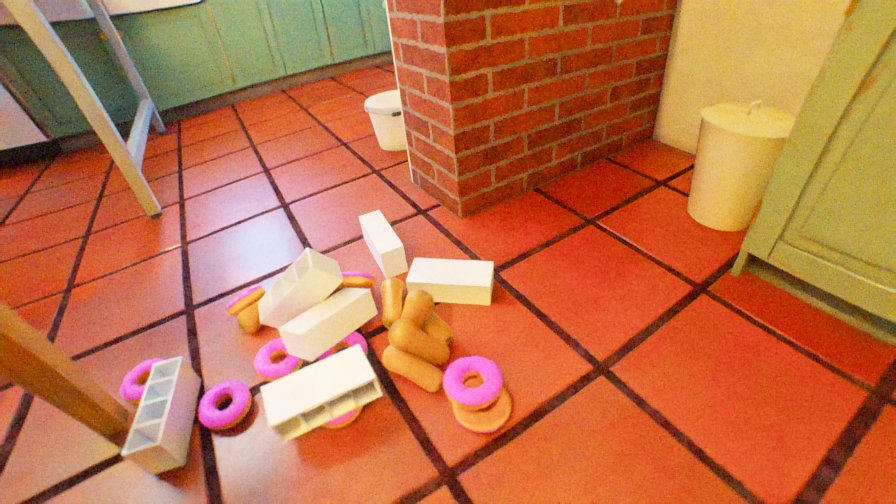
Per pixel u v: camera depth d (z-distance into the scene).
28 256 1.258
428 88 1.050
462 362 0.722
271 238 1.213
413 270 0.949
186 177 1.659
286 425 0.671
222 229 1.289
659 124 1.516
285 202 1.393
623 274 0.964
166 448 0.618
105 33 1.847
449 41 0.898
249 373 0.812
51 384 0.604
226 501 0.603
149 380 0.706
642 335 0.818
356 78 2.703
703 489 0.564
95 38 1.944
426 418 0.711
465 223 1.191
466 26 0.901
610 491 0.579
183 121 2.377
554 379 0.753
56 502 0.619
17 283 1.135
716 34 1.196
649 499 0.563
